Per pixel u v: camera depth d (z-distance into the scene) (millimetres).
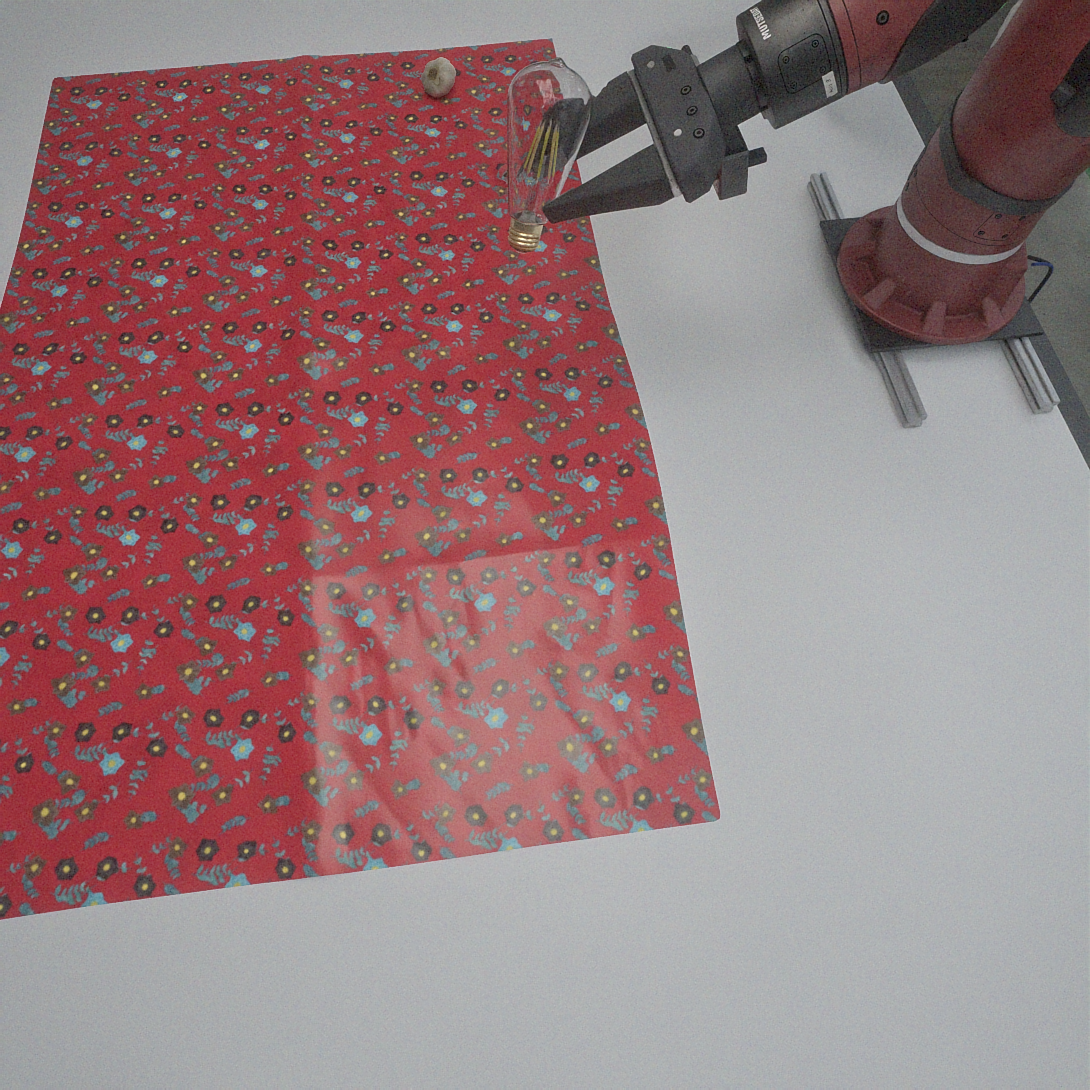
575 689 734
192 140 1054
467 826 680
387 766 701
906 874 668
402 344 904
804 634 761
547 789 693
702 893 660
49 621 756
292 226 985
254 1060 605
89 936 640
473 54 1141
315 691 726
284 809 683
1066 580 790
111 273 950
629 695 732
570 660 746
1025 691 739
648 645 753
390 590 774
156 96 1092
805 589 782
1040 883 667
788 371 899
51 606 761
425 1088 598
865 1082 603
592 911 653
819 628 764
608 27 1175
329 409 866
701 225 999
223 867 663
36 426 853
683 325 927
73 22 1164
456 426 859
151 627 755
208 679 733
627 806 689
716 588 781
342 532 801
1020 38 676
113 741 707
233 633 753
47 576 777
